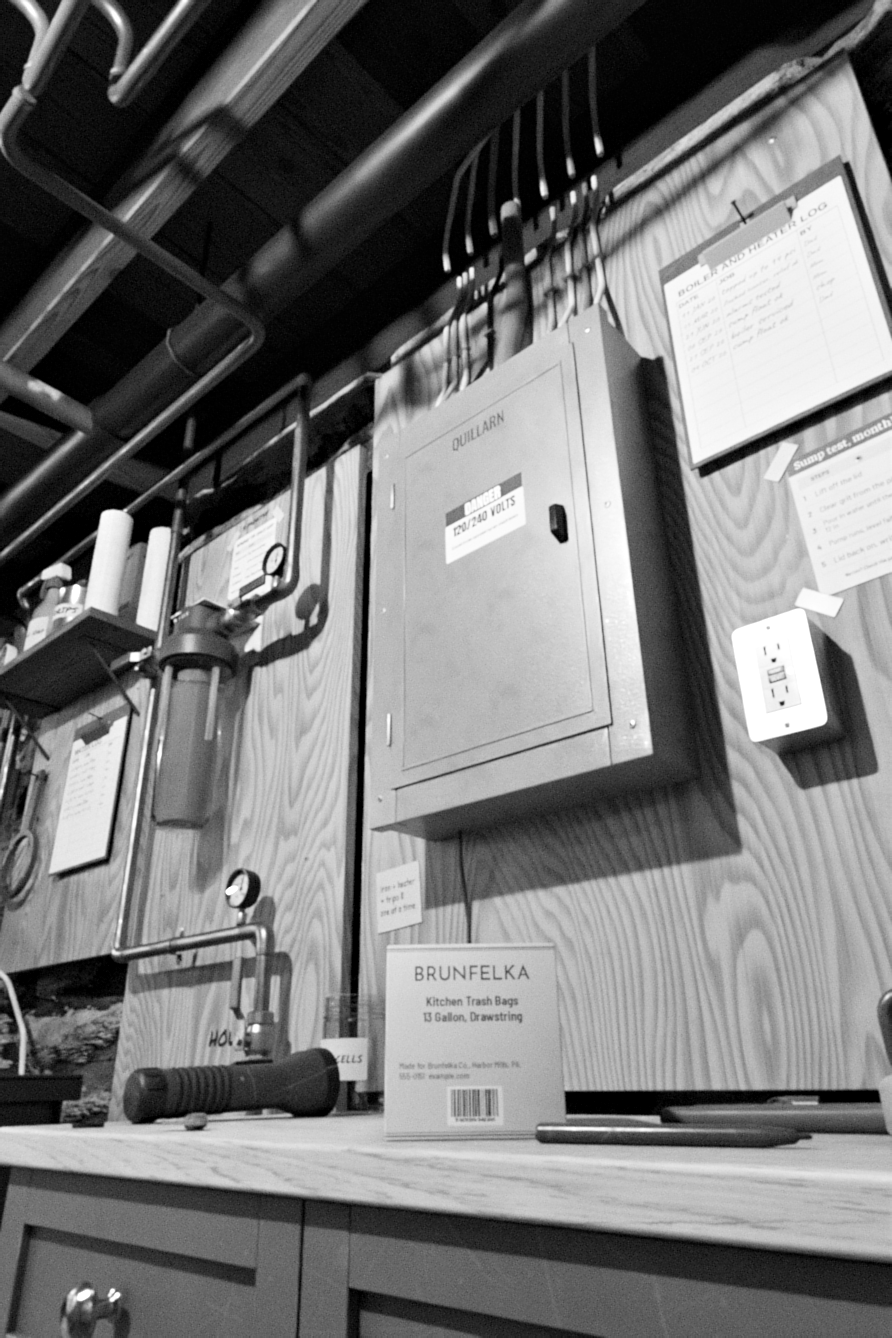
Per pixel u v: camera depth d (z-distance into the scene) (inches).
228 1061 47.61
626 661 32.83
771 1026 29.27
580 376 39.47
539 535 37.89
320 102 56.72
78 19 37.40
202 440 82.45
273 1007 46.50
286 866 49.48
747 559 35.47
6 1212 27.77
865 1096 29.79
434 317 61.92
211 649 54.89
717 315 39.81
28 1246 26.85
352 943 47.74
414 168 45.38
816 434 35.12
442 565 41.70
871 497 32.66
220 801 56.14
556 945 35.89
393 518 45.81
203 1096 30.74
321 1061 33.97
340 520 56.89
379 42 53.59
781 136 41.36
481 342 52.49
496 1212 15.71
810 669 30.06
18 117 40.58
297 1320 18.64
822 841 30.02
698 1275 13.57
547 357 41.25
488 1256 16.06
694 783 33.96
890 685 30.11
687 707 34.65
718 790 33.20
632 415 39.68
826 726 29.47
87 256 56.98
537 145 54.19
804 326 36.38
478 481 41.84
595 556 35.50
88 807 67.20
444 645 39.83
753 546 35.47
